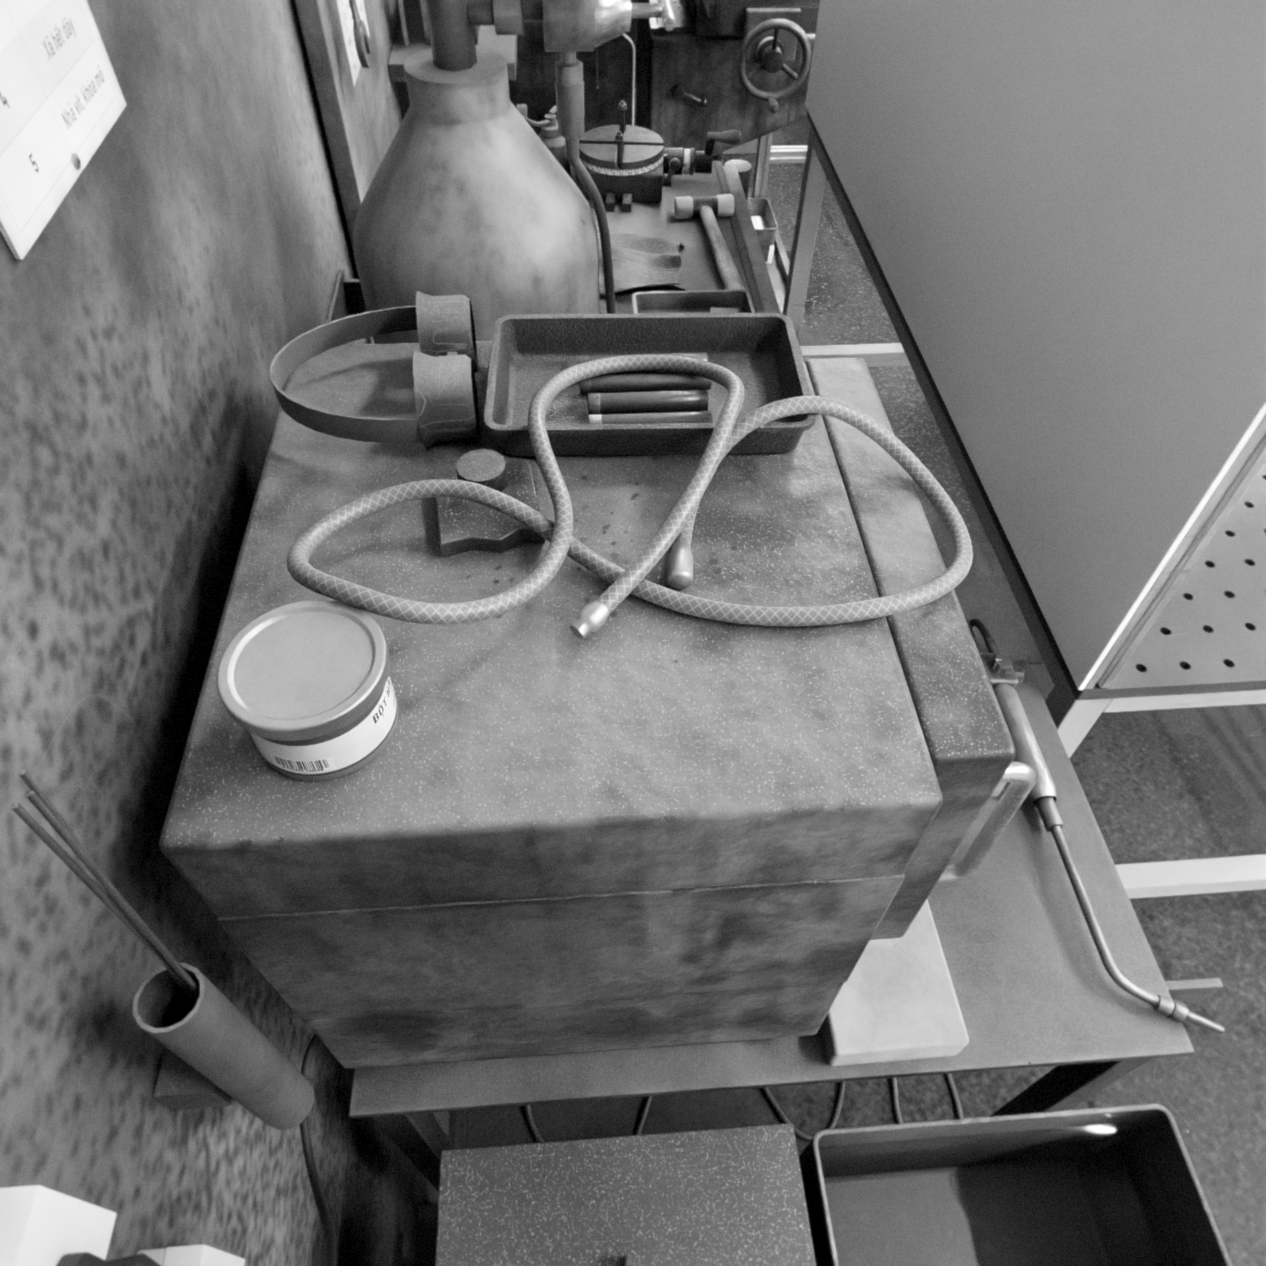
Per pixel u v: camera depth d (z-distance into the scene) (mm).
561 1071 783
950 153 1284
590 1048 713
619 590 502
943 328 1338
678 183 1682
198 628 604
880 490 598
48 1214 356
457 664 491
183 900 563
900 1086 1521
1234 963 1659
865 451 623
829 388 666
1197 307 800
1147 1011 822
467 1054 702
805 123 3893
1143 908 1721
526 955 555
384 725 448
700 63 2355
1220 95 759
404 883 468
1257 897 1739
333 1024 627
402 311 646
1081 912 879
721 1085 778
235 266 702
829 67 1824
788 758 457
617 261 1454
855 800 443
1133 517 906
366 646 436
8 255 417
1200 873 1529
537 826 434
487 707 474
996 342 1176
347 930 508
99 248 498
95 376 488
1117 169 904
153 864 527
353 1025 631
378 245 773
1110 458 940
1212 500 807
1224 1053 1561
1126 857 1786
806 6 2011
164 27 594
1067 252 1000
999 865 908
